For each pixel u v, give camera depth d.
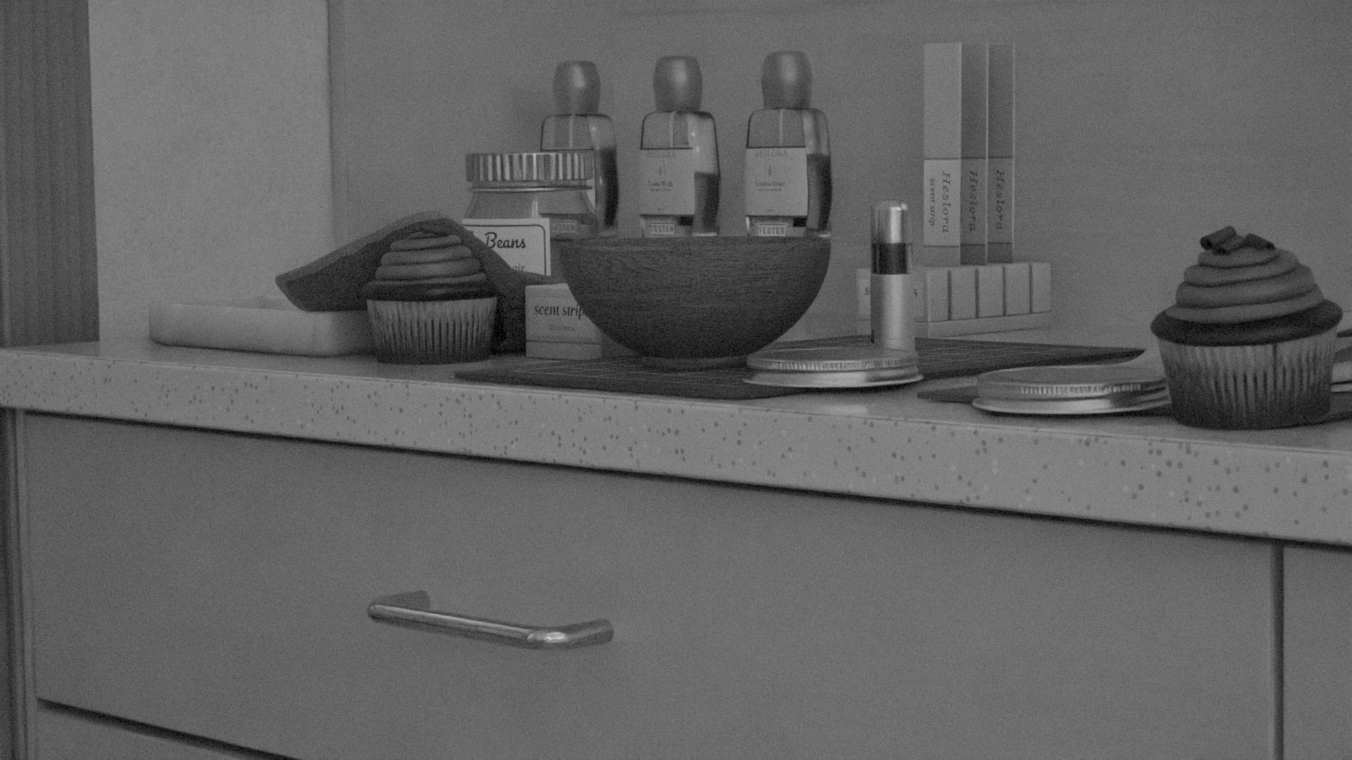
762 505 1.128
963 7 1.595
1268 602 0.962
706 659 1.157
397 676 1.303
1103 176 1.534
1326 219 1.437
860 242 1.662
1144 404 1.044
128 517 1.451
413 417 1.257
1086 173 1.542
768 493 1.126
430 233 1.357
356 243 1.377
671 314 1.219
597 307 1.238
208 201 1.614
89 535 1.478
